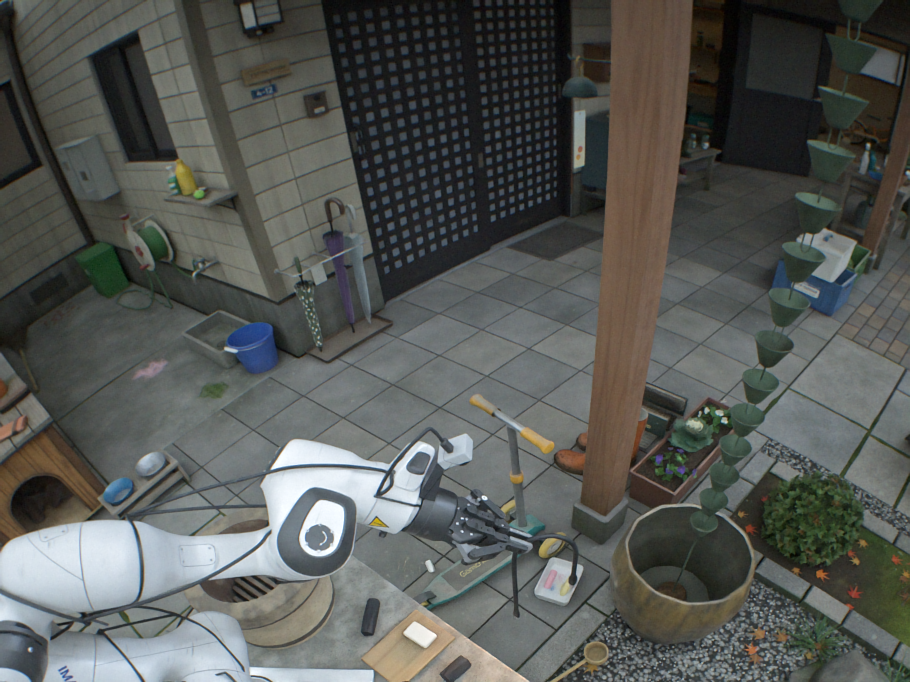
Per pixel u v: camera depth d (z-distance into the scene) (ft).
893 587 6.396
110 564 1.804
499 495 7.481
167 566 2.053
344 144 6.839
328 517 2.163
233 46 4.395
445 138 8.102
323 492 2.177
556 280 10.213
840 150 1.958
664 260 3.818
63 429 9.000
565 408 8.267
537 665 6.274
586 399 8.353
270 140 5.998
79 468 6.977
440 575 6.672
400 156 7.804
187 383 9.256
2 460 5.807
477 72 7.356
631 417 5.297
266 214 6.912
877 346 9.078
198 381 9.251
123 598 1.889
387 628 4.117
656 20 1.958
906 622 6.145
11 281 10.463
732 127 13.175
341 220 7.916
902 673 5.774
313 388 8.843
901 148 7.477
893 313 9.736
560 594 6.652
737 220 11.883
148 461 7.617
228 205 6.729
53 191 9.573
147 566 1.916
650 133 2.720
